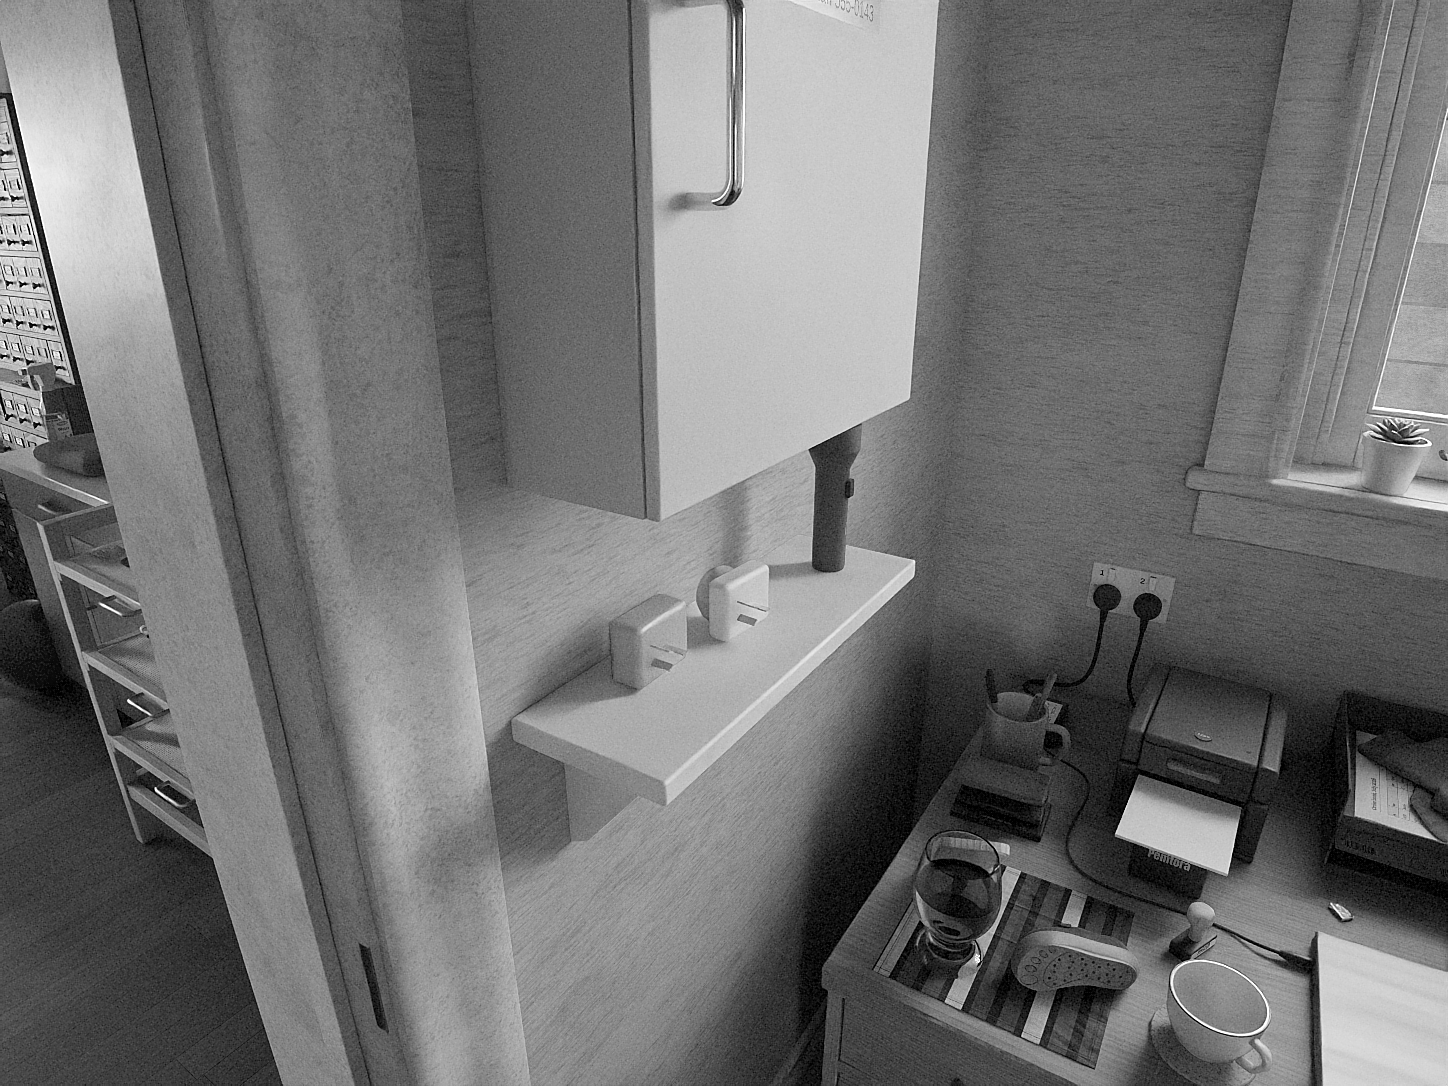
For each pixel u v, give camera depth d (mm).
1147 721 1066
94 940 1806
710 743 605
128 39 377
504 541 590
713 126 484
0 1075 1508
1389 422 1084
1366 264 1100
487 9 469
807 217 594
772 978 1200
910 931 927
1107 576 1316
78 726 2549
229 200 393
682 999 970
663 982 922
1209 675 1165
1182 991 814
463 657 552
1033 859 1030
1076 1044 798
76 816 2174
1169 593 1272
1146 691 1127
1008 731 1142
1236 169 1071
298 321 420
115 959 1762
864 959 894
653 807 830
